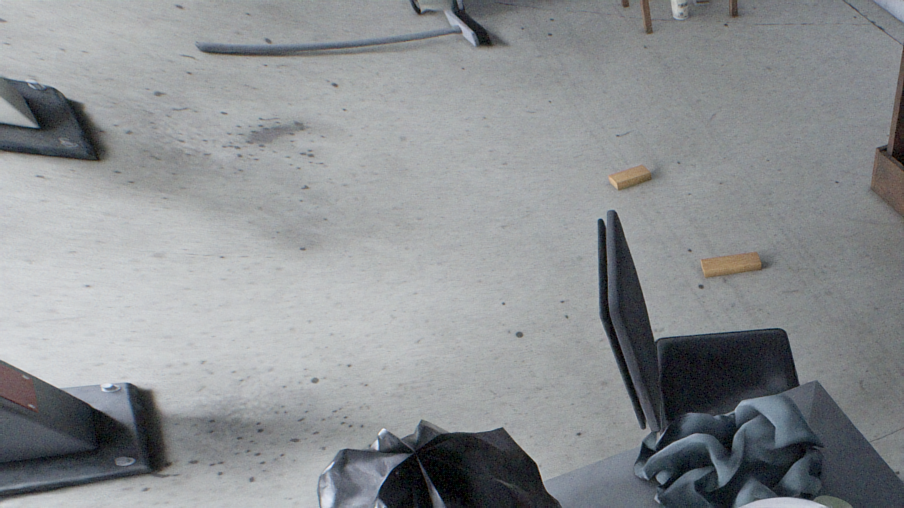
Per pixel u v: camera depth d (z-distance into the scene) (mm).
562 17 4616
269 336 2768
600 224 1764
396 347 2762
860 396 2650
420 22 4397
